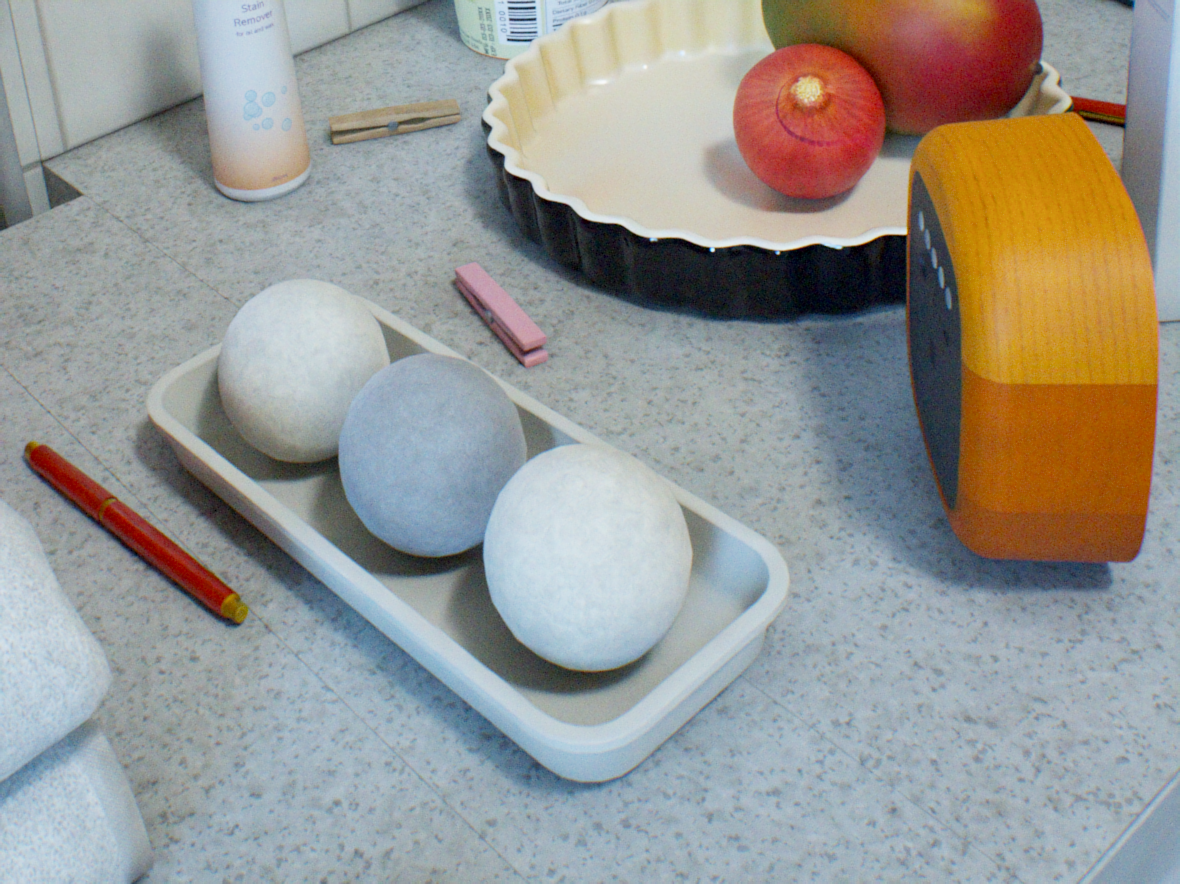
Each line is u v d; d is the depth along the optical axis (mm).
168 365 718
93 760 464
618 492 509
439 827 487
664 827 479
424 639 515
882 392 651
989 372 505
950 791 480
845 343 683
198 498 635
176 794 507
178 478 647
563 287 742
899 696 514
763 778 491
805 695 518
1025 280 502
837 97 733
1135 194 681
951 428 544
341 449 576
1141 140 669
